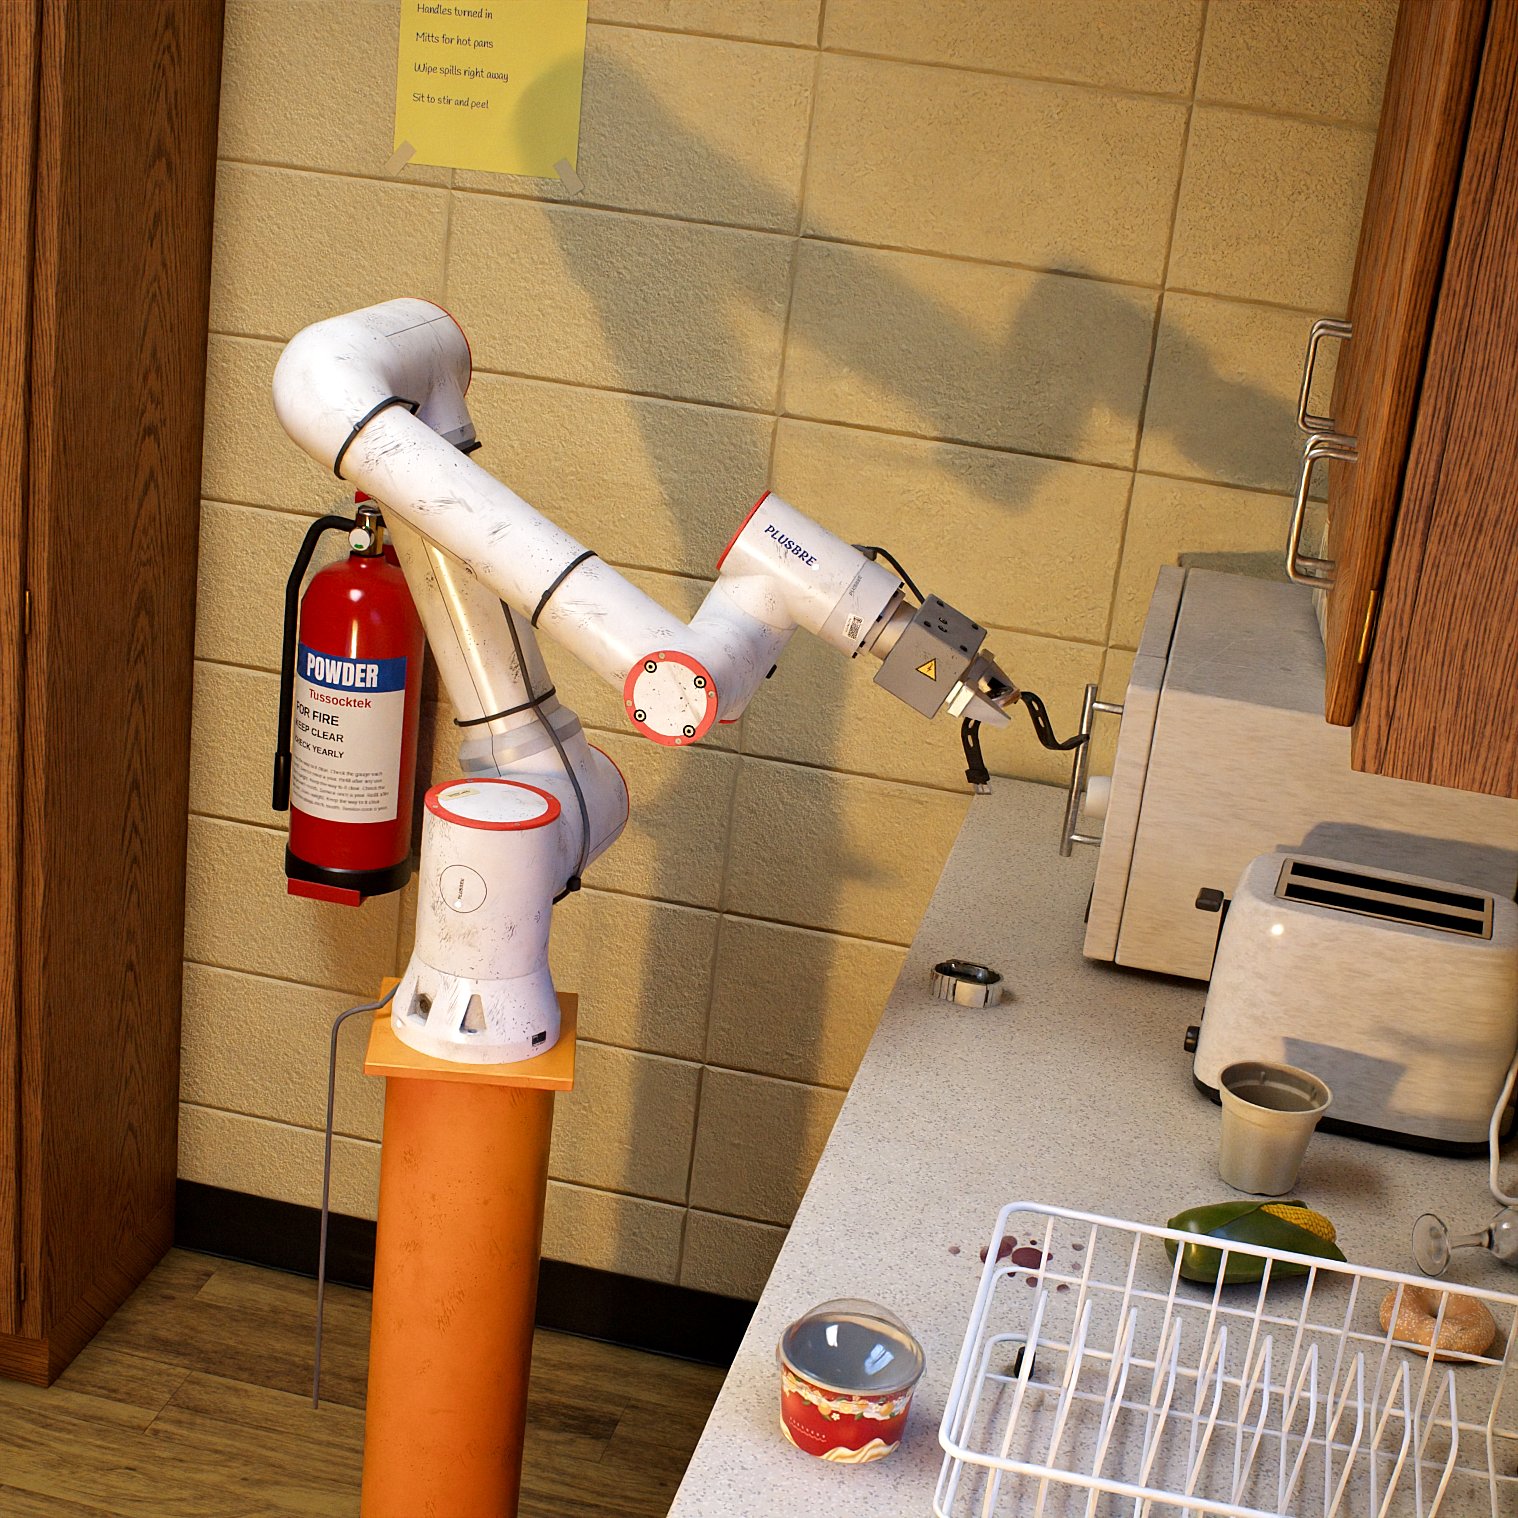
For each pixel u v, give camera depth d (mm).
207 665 3166
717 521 2970
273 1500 2951
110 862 3023
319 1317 2371
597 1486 3052
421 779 3155
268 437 3052
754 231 2853
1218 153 2721
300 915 3251
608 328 2923
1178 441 2829
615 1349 3338
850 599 2131
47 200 2589
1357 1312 1915
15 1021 2895
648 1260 3307
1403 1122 2168
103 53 2619
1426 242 1548
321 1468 3021
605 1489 3048
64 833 2881
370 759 2984
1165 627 2572
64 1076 2997
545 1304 3356
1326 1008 2157
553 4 2816
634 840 3121
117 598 2910
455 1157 2242
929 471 2899
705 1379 3295
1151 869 2421
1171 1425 1745
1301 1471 1708
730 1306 3299
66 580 2770
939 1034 2300
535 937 2214
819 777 3045
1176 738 2376
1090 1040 2323
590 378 2947
